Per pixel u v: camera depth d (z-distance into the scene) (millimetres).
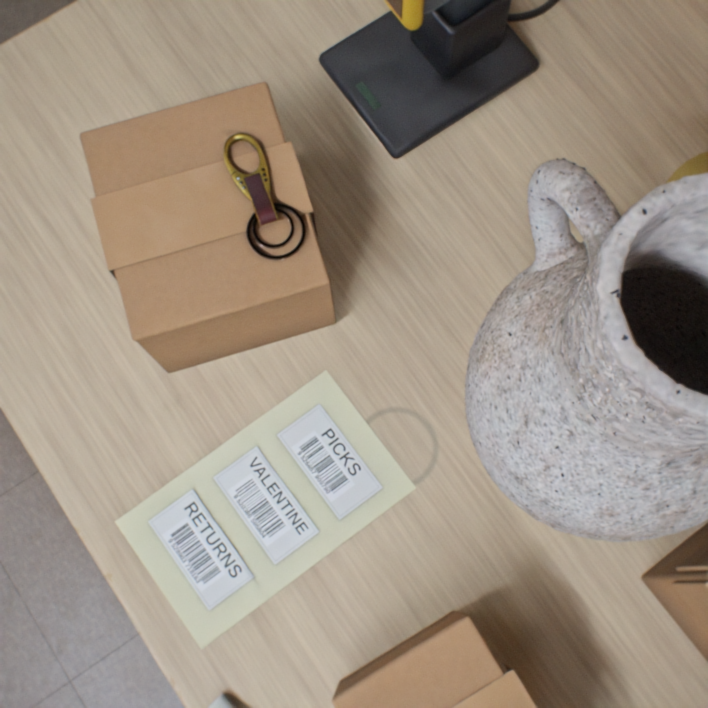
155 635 611
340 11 723
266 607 615
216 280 565
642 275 534
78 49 717
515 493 489
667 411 341
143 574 621
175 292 564
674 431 361
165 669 606
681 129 695
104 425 646
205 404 648
